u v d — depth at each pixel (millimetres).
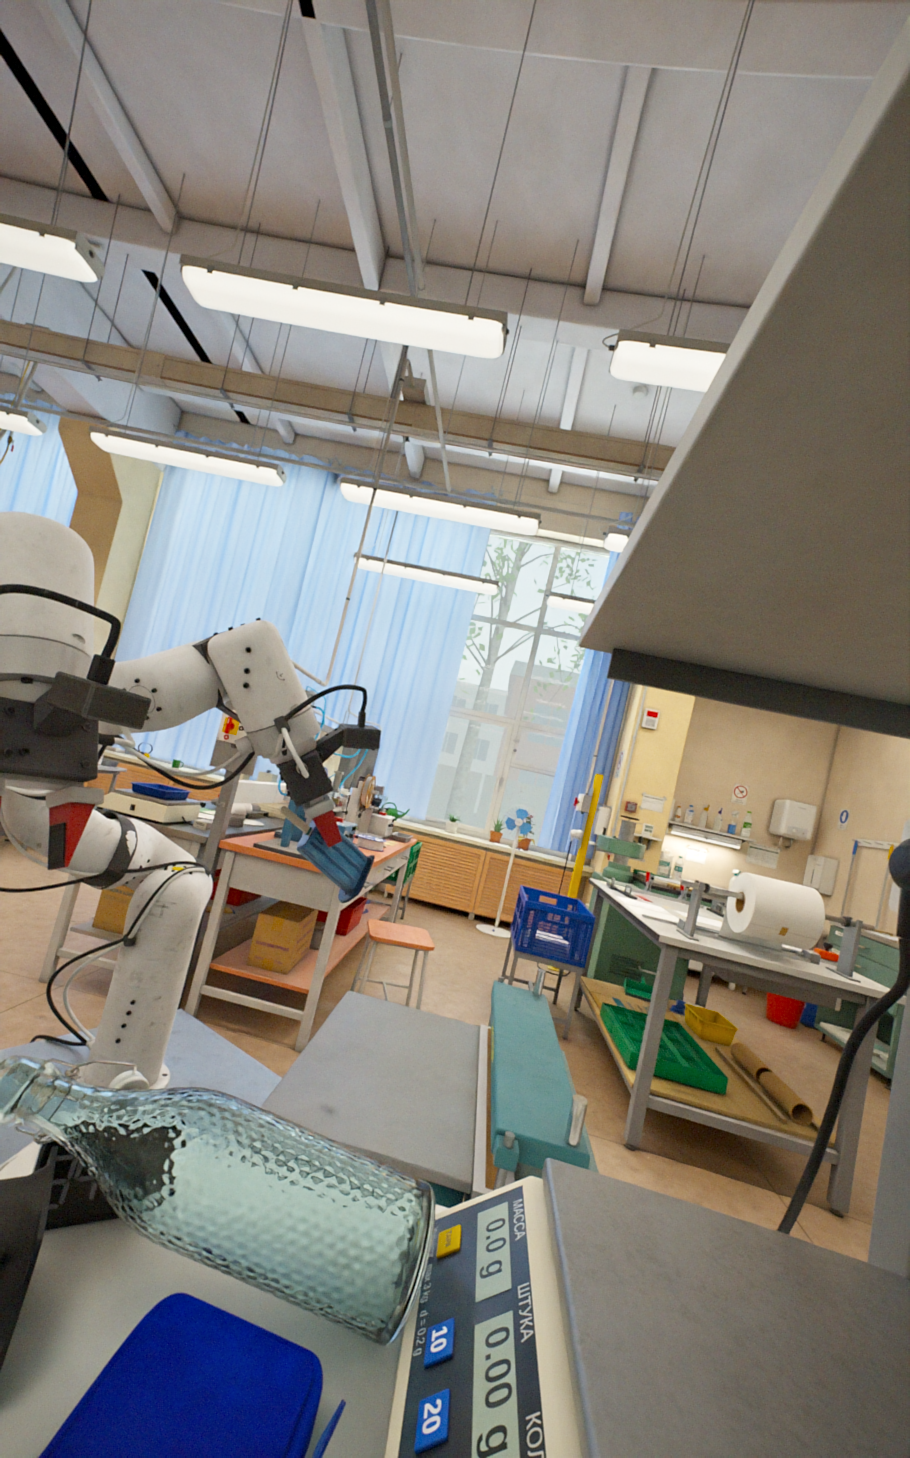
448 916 5726
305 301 2264
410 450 5966
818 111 2962
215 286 2301
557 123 3199
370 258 3916
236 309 2382
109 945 812
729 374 207
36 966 2695
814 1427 305
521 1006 963
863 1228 2217
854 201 149
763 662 483
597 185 3428
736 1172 2351
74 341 4240
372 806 4144
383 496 3657
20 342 4269
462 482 6444
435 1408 319
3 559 413
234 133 3655
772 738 6000
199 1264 422
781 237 3495
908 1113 489
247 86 3407
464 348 2287
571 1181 436
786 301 175
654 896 3715
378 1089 751
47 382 5344
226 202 4088
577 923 3308
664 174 3310
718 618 413
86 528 6094
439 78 3142
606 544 3594
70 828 422
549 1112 646
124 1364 322
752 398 212
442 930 5106
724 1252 404
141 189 4023
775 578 338
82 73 3474
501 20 2687
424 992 3486
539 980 1040
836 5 2472
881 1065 3883
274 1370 333
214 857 2519
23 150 4173
